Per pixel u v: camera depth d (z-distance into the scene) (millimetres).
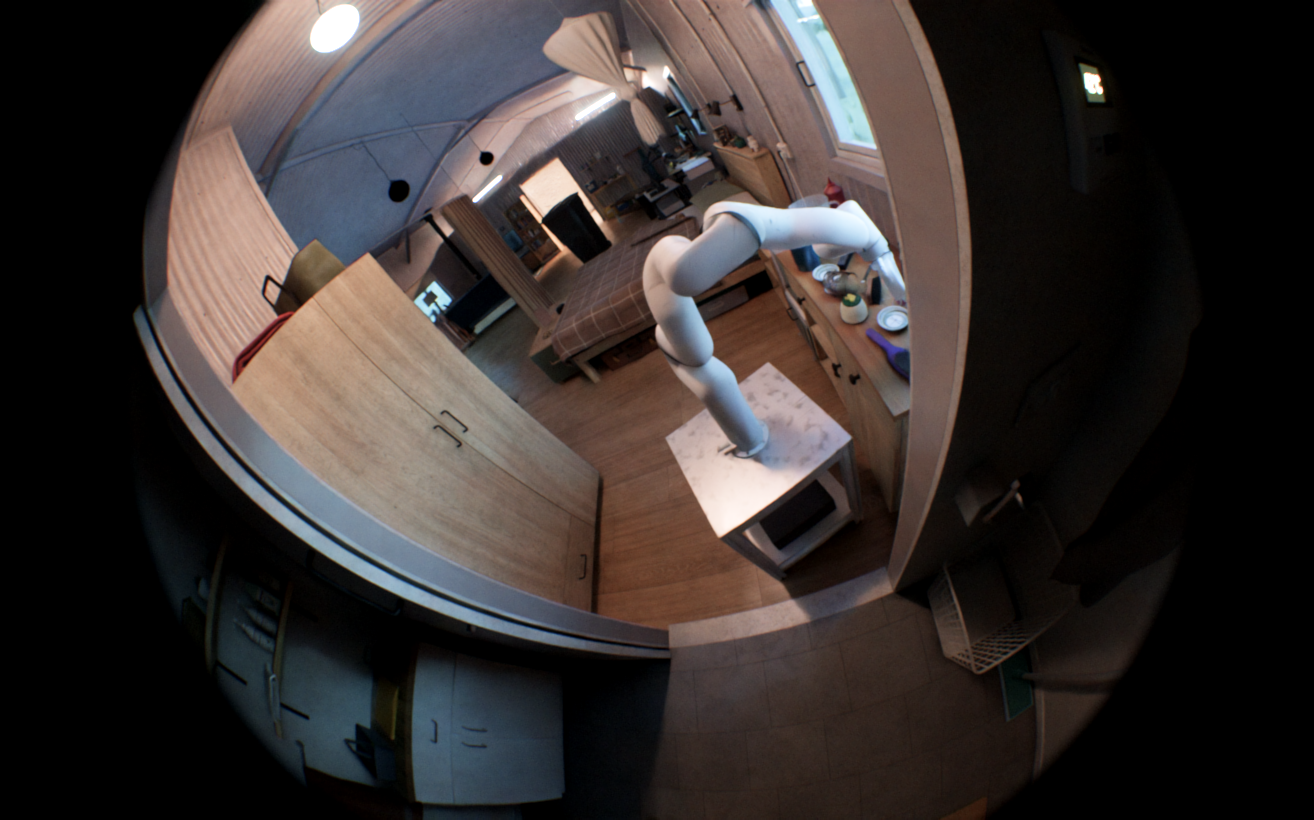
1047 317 160
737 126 2118
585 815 582
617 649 945
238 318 663
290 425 588
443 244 7981
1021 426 264
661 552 1574
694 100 2895
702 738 827
